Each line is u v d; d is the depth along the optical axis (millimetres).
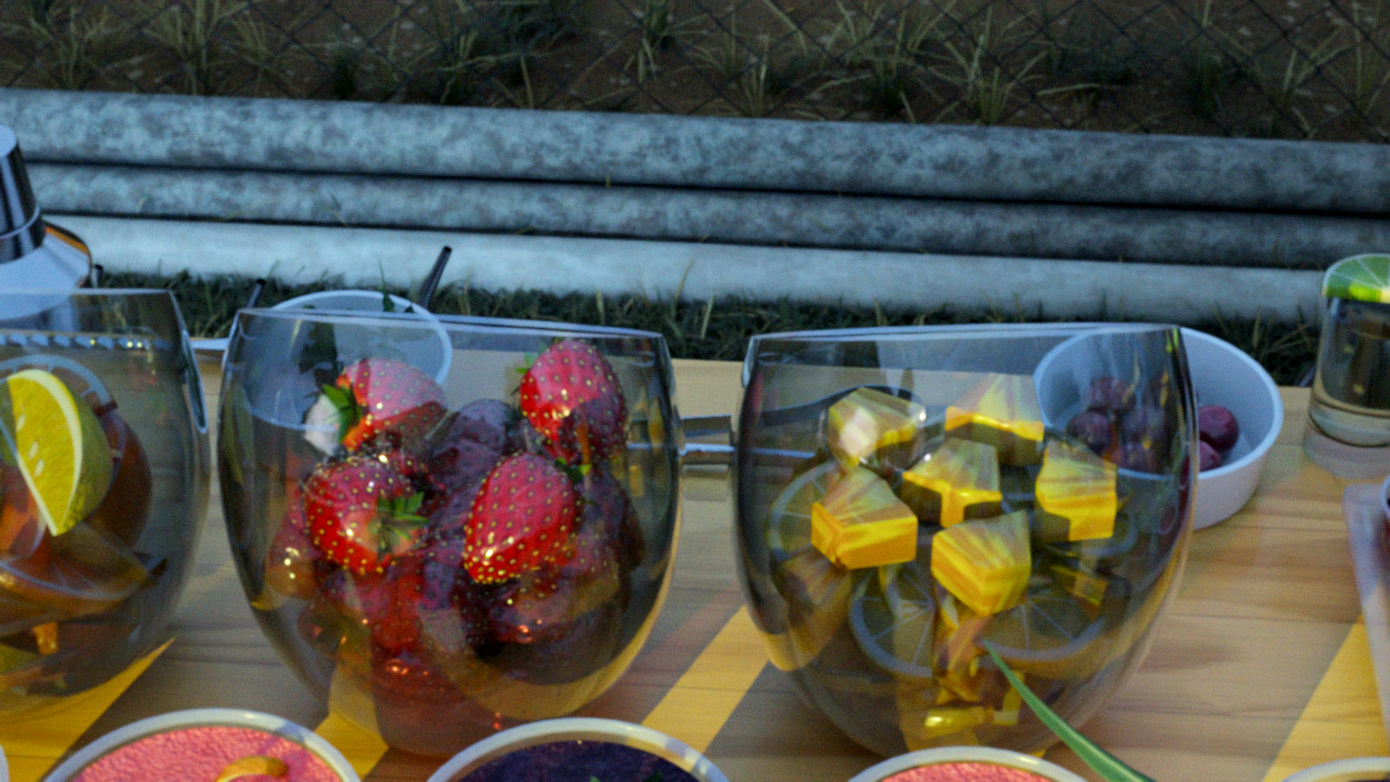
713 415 947
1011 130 2910
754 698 849
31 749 832
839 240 2913
